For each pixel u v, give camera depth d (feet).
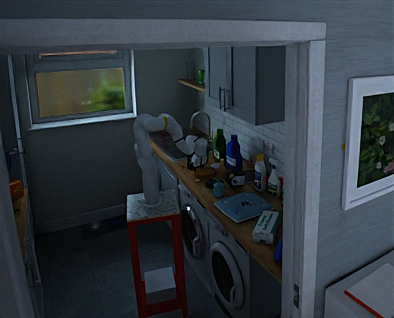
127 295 8.366
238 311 7.146
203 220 8.291
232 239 6.969
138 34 2.751
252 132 9.629
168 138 11.905
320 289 4.632
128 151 12.114
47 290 8.305
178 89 12.890
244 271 6.689
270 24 3.469
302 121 4.036
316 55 3.879
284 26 3.570
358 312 4.166
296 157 4.192
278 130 8.561
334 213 4.544
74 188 11.194
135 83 11.938
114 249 10.207
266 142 8.996
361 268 5.118
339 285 4.659
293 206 4.296
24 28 2.281
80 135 11.104
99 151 11.529
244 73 7.568
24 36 2.289
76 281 8.720
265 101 7.380
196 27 3.028
